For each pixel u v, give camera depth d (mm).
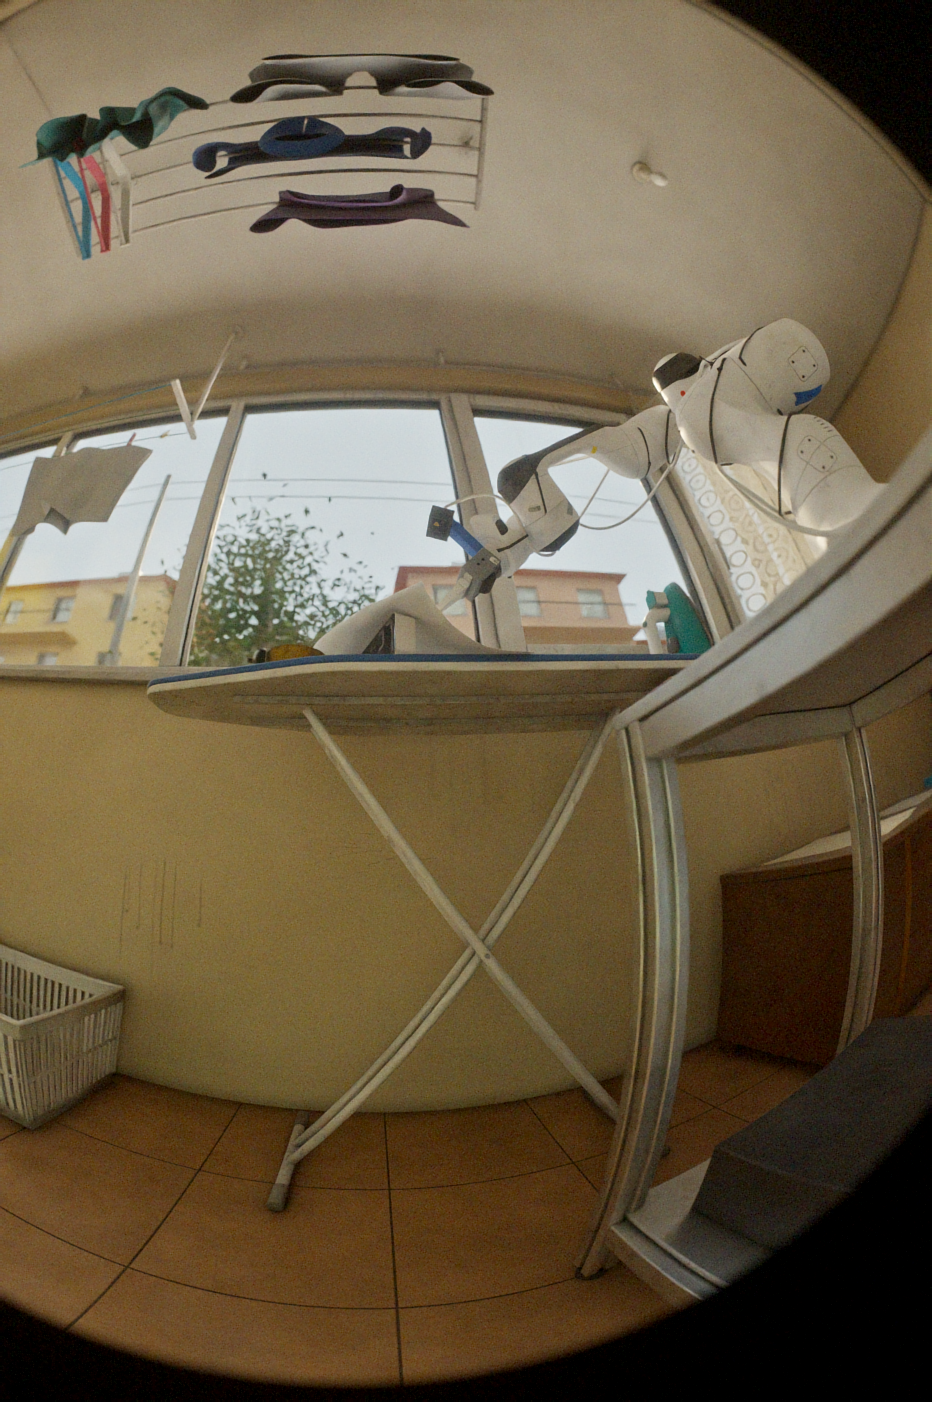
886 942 254
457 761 968
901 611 110
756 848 799
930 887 256
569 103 567
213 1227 216
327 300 1444
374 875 865
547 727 908
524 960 762
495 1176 347
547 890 827
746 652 232
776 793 855
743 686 233
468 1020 709
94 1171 270
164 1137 430
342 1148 473
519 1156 392
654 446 673
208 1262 139
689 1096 398
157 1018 712
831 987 306
